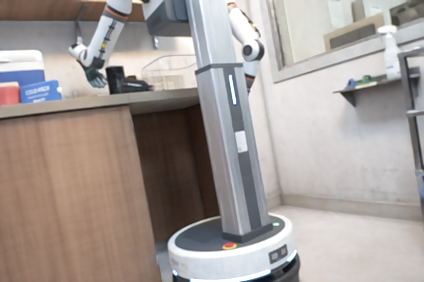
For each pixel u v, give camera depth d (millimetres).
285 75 2389
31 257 1209
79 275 1292
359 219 2037
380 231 1787
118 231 1381
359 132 2000
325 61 2097
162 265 1872
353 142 2045
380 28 1690
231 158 1237
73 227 1291
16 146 1206
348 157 2092
